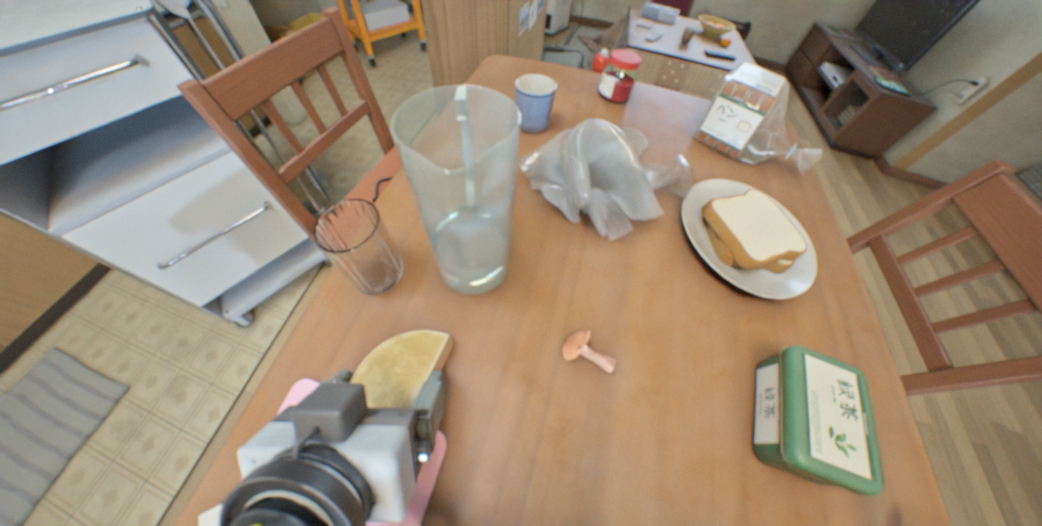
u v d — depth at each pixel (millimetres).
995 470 810
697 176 486
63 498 679
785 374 263
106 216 532
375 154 1509
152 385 862
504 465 261
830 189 1572
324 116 1690
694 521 238
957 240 463
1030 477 797
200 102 433
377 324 327
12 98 359
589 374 309
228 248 772
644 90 634
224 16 1156
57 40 361
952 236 470
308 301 1064
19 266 805
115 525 662
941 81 1434
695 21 1887
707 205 391
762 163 521
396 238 389
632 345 327
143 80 465
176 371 892
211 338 962
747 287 347
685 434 278
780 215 383
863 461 213
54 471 701
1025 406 927
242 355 940
